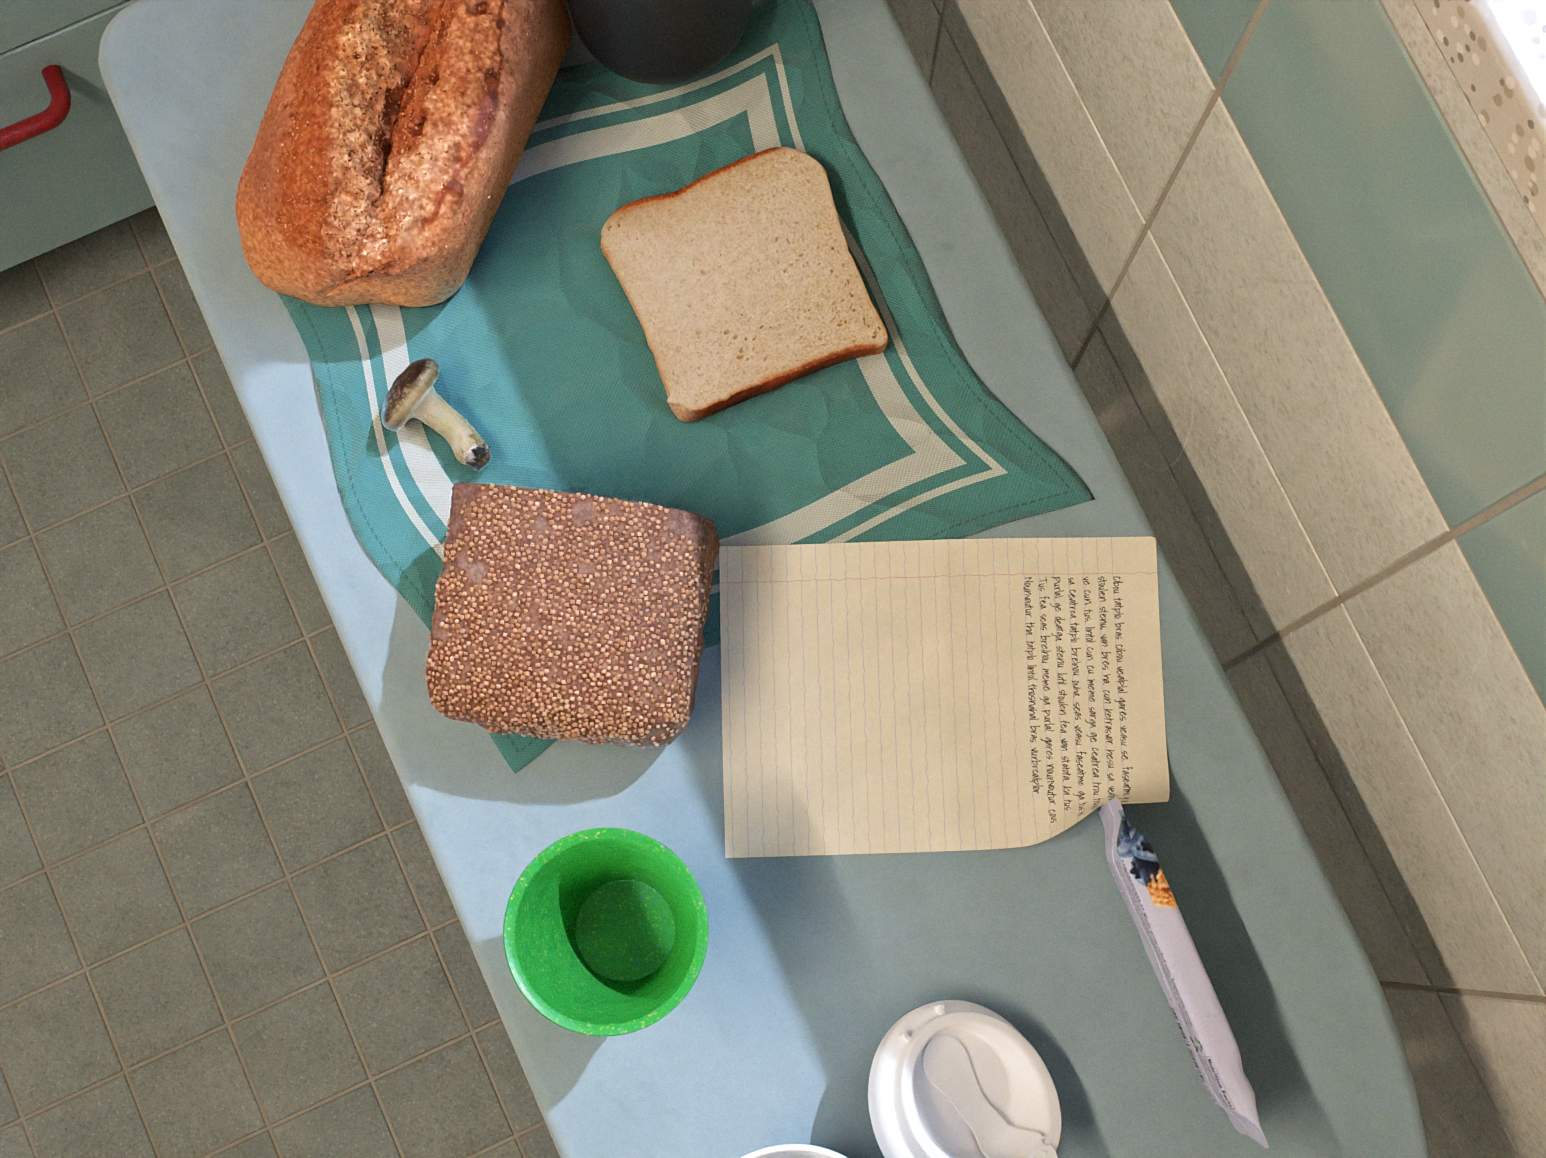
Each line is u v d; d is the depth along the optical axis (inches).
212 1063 68.49
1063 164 39.42
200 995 68.90
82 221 67.42
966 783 35.53
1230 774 35.56
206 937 69.26
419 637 36.07
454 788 35.58
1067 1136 34.46
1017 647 35.97
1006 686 35.84
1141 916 33.45
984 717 35.74
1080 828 35.40
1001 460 36.55
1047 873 35.27
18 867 69.71
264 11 38.25
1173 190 34.06
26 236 66.70
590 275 37.24
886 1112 32.55
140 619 71.26
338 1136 68.04
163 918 69.37
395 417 35.69
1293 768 42.37
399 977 68.98
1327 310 29.96
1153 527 44.75
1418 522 30.13
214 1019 68.75
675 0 34.23
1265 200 30.39
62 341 73.12
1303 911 35.13
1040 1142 32.89
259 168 34.40
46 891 69.56
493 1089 68.31
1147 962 34.98
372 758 70.34
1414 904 38.45
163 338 73.12
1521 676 28.97
